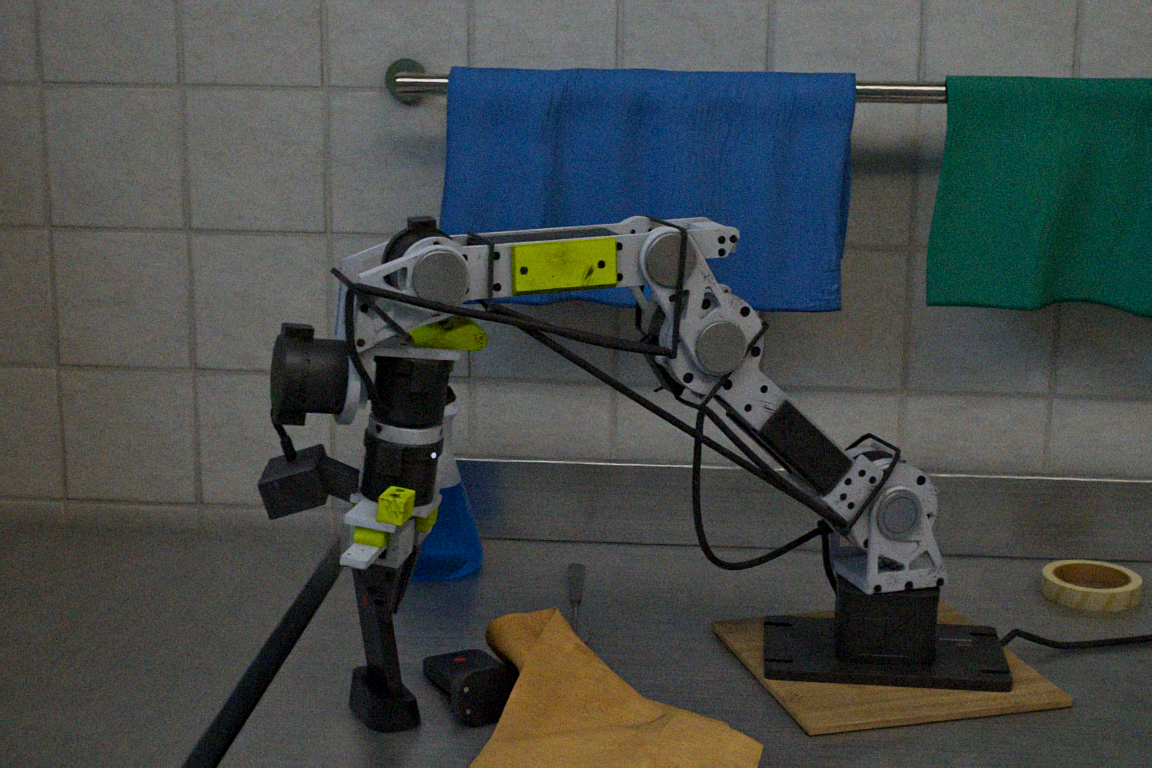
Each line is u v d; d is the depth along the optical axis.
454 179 1.678
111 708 1.407
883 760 1.328
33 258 1.836
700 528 1.383
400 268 1.261
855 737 1.368
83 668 1.487
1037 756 1.338
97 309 1.843
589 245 1.298
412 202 1.789
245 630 1.578
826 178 1.649
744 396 1.373
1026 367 1.776
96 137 1.801
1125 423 1.781
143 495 1.888
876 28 1.711
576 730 1.347
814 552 1.811
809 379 1.797
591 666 1.391
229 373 1.850
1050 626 1.609
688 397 1.813
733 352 1.351
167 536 1.839
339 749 1.337
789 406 1.383
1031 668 1.487
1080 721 1.402
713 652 1.538
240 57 1.769
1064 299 1.680
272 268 1.818
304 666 1.497
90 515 1.898
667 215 1.665
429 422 1.302
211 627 1.584
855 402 1.799
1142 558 1.790
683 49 1.731
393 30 1.750
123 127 1.796
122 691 1.440
